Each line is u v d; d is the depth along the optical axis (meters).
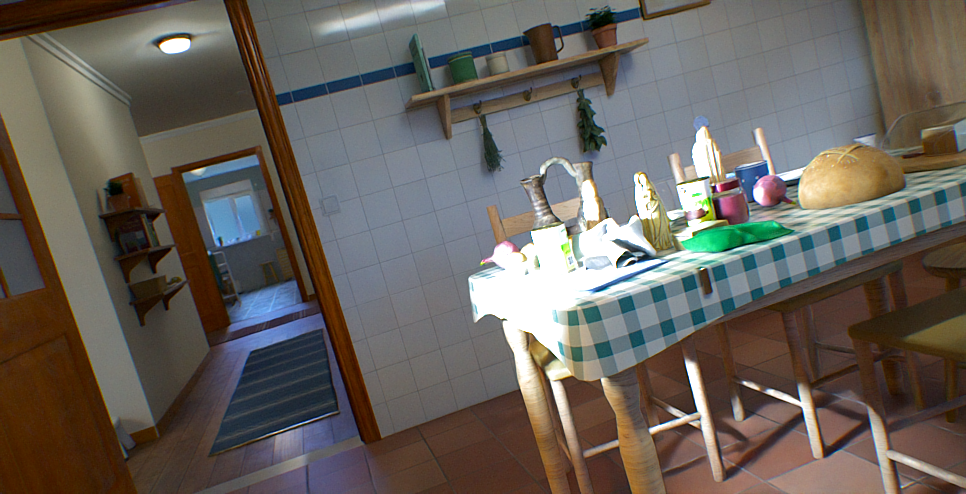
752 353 2.876
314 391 4.287
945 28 3.084
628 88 3.304
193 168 8.843
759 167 1.766
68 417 2.448
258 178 14.048
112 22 4.459
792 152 3.534
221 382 5.411
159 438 4.221
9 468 1.941
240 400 4.603
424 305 3.130
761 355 2.826
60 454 2.294
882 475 1.611
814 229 1.261
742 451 2.099
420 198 3.099
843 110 3.591
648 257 1.423
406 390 3.132
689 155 3.399
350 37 2.989
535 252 1.733
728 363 2.265
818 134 3.564
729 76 3.426
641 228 1.432
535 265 1.745
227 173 13.904
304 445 3.317
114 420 4.002
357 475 2.761
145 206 4.977
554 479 1.913
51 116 4.108
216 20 4.996
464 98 3.121
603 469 2.234
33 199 4.029
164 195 8.614
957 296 1.574
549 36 3.035
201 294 8.791
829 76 3.560
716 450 1.952
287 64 2.934
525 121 3.193
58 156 4.047
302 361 5.316
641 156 3.339
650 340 1.183
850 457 1.902
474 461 2.579
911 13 3.218
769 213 1.557
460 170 3.134
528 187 1.805
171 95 6.891
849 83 3.590
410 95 3.063
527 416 2.881
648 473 1.264
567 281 1.394
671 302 1.193
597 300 1.185
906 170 1.567
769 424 2.221
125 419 4.211
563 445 2.109
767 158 2.302
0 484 1.880
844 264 1.350
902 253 1.381
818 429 1.929
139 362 4.333
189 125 8.753
